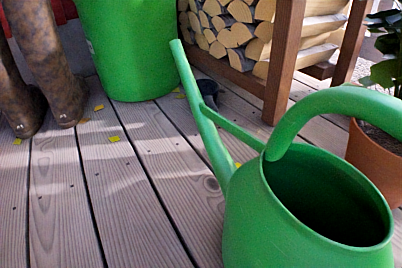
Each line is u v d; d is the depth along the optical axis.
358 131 0.350
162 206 0.446
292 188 0.322
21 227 0.377
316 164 0.255
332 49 0.675
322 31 0.616
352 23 0.598
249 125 0.608
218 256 0.341
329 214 0.290
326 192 0.281
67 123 0.610
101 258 0.341
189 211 0.406
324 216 0.300
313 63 0.686
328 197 0.281
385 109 0.118
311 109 0.163
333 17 0.588
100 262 0.334
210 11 0.700
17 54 0.747
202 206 0.414
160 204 0.421
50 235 0.368
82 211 0.409
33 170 0.495
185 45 0.907
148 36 0.617
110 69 0.660
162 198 0.431
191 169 0.488
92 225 0.387
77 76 0.719
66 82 0.574
